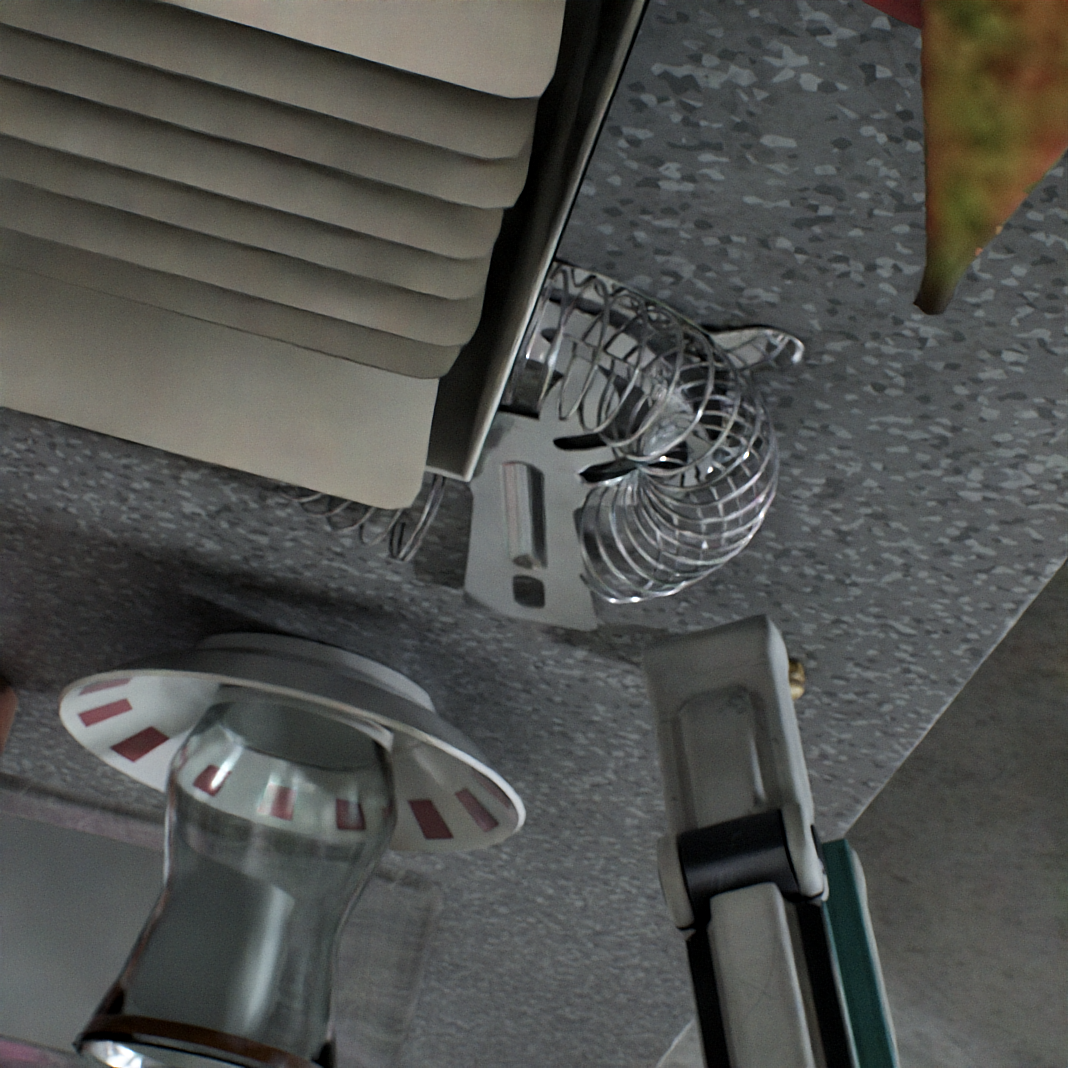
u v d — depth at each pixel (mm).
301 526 483
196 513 489
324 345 256
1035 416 378
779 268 354
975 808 1774
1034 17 103
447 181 223
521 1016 848
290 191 230
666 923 696
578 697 539
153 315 291
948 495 410
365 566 496
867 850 1753
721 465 410
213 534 498
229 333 292
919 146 319
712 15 303
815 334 370
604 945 734
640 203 346
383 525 474
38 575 543
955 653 471
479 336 325
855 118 316
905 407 385
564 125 293
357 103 213
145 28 212
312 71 213
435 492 454
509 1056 916
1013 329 356
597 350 354
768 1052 381
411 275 240
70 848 1149
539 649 517
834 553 441
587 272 366
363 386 294
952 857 1757
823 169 329
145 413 289
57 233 245
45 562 534
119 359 290
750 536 395
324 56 213
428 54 205
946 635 464
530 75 206
